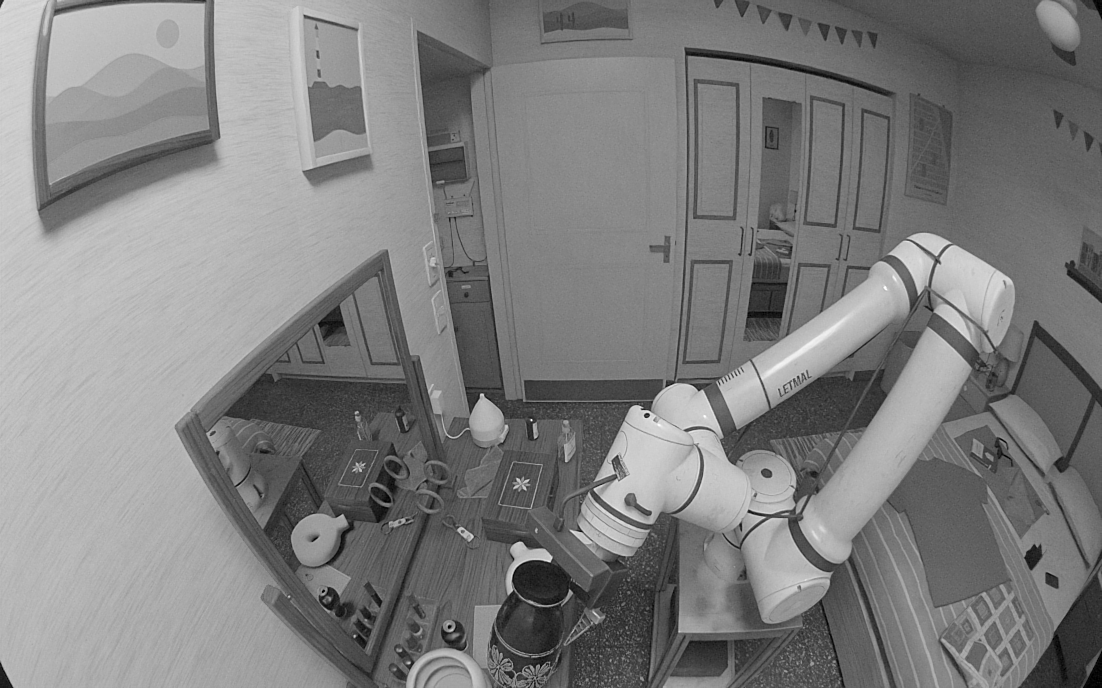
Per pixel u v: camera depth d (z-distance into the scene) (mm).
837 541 508
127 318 259
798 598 541
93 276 203
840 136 1814
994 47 690
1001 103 941
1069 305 628
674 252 2173
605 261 2246
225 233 425
